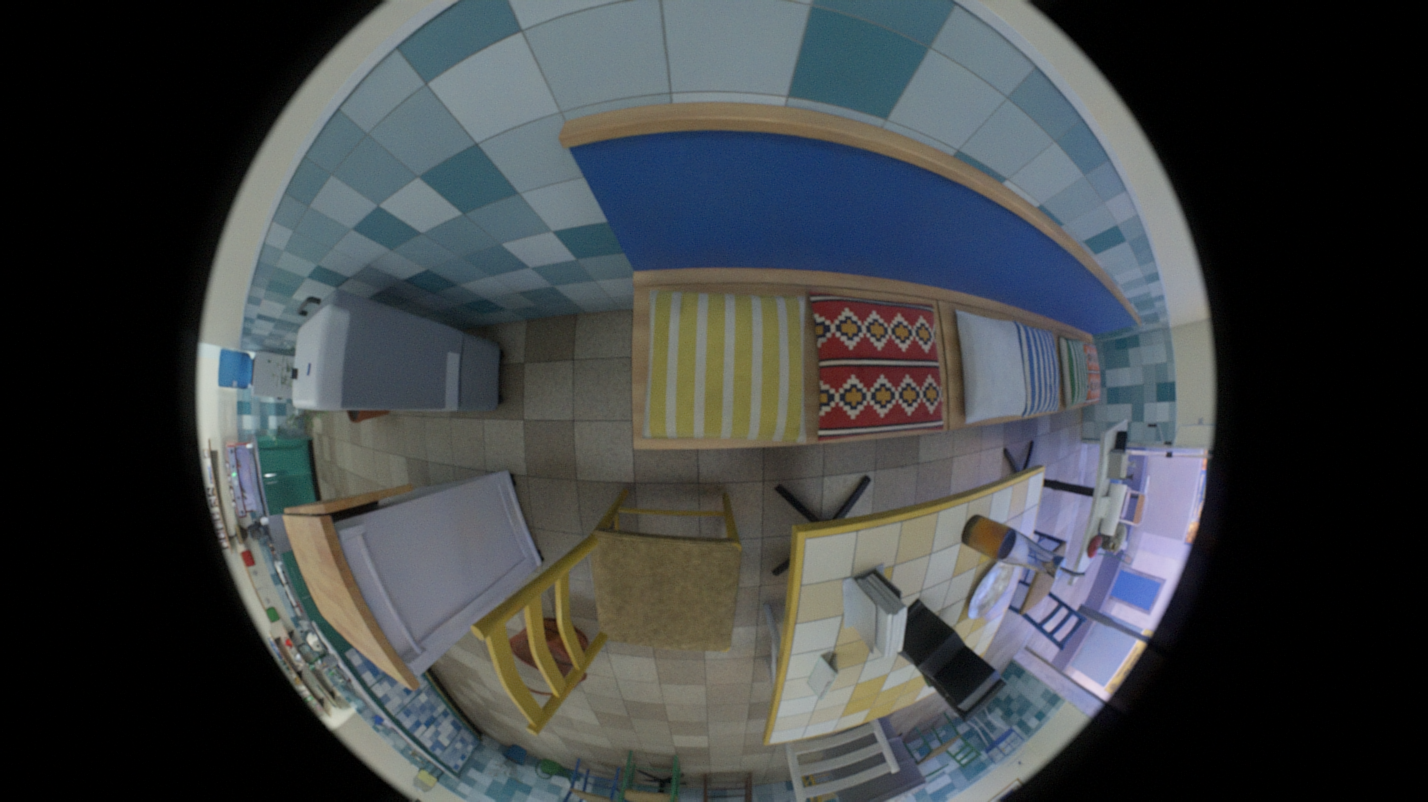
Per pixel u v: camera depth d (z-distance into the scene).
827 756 0.818
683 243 0.605
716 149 0.325
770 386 0.623
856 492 1.065
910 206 0.394
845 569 0.366
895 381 0.652
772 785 0.885
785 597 1.073
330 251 0.243
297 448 0.829
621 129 0.261
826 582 0.365
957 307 0.730
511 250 0.579
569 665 0.920
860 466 1.105
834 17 0.100
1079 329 0.732
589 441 1.111
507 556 0.870
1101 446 0.388
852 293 0.730
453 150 0.229
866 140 0.257
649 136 0.293
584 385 1.123
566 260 0.685
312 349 0.246
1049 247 0.320
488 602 0.651
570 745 0.965
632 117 0.253
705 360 0.626
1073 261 0.306
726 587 0.644
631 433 1.113
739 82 0.223
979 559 0.362
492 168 0.304
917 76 0.144
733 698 1.031
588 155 0.312
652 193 0.424
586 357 1.129
